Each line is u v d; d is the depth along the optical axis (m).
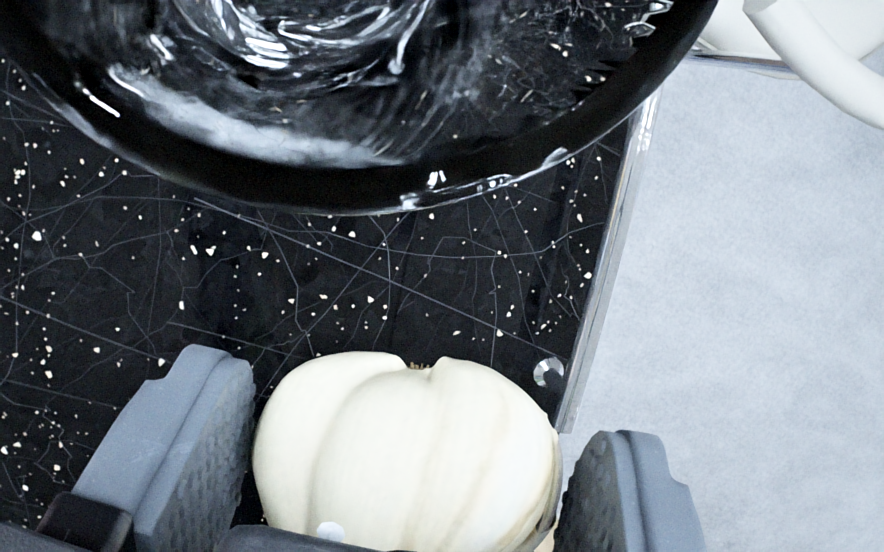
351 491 0.115
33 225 0.203
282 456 0.123
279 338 0.232
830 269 1.504
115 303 0.217
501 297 0.242
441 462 0.118
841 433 1.696
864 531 1.885
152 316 0.221
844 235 1.481
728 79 1.300
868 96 0.379
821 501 1.773
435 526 0.117
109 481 0.093
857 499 1.816
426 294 0.237
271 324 0.230
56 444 0.229
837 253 1.493
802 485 1.728
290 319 0.231
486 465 0.117
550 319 0.249
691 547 0.101
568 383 0.230
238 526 0.058
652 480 0.113
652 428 1.541
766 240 1.439
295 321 0.231
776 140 1.365
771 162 1.379
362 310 0.234
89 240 0.209
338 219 0.223
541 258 0.240
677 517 0.106
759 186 1.392
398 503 0.116
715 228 1.403
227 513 0.131
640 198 1.348
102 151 0.201
